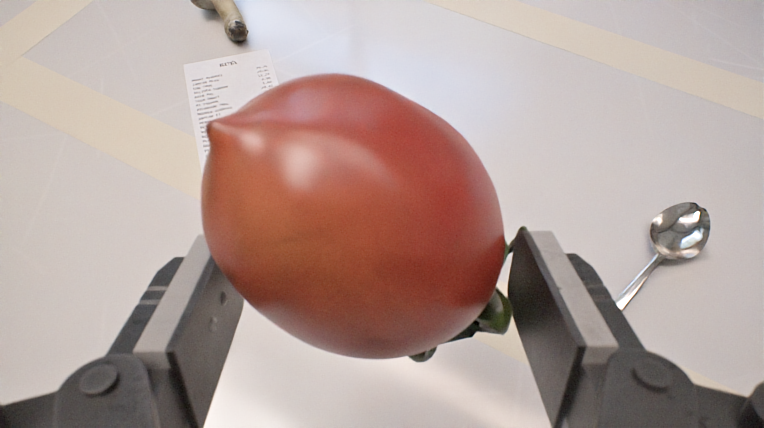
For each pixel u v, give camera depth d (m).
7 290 0.258
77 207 0.284
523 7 0.384
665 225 0.282
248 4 0.379
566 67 0.351
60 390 0.070
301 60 0.349
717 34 0.373
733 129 0.325
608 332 0.081
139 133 0.312
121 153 0.304
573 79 0.345
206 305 0.092
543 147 0.314
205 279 0.093
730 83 0.346
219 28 0.364
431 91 0.337
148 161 0.301
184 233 0.277
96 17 0.368
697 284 0.268
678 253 0.271
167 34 0.360
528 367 0.243
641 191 0.298
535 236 0.105
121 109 0.322
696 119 0.329
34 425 0.071
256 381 0.237
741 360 0.247
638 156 0.312
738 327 0.256
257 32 0.363
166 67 0.343
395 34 0.365
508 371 0.242
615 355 0.075
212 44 0.356
